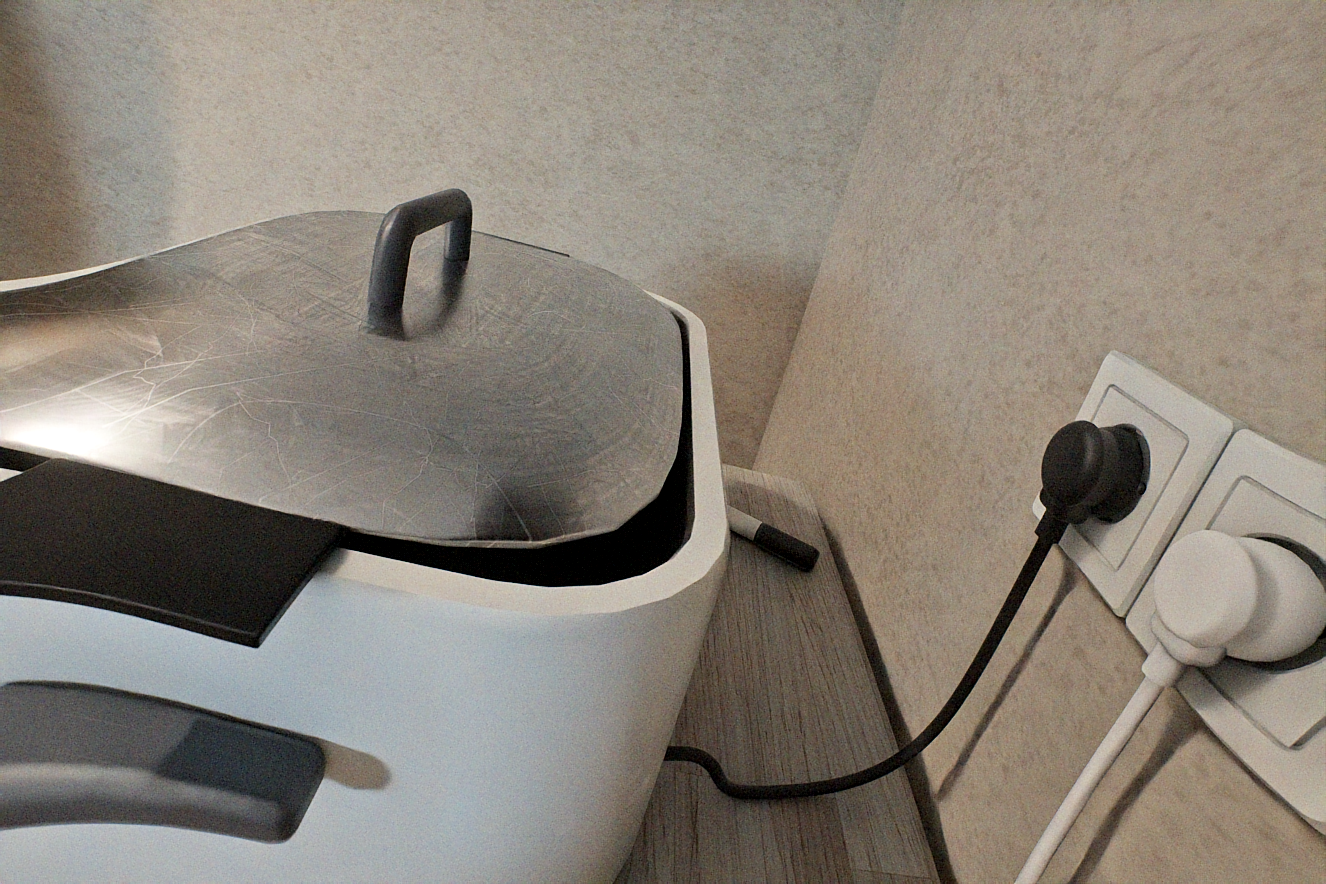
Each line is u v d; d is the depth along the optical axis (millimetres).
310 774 182
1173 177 293
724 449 1007
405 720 187
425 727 188
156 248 902
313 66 811
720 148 845
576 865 234
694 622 212
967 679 327
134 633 178
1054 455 288
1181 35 310
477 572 200
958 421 447
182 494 176
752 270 903
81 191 873
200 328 228
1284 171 244
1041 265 390
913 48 710
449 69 813
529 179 863
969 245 488
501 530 195
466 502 197
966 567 398
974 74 538
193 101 827
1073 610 302
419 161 856
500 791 200
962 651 382
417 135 844
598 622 184
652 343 355
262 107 830
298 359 226
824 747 387
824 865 319
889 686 456
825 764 376
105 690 187
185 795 167
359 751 193
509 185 866
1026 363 385
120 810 166
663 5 783
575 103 827
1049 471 289
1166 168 299
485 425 221
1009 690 333
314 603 172
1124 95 339
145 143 848
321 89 822
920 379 518
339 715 187
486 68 813
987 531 385
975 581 386
